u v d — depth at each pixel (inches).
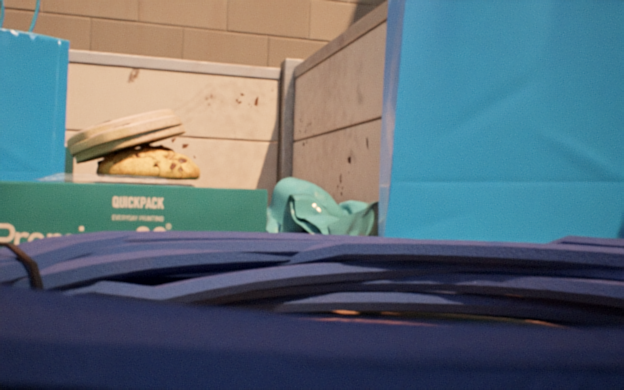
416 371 2.51
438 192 17.16
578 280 10.42
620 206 16.61
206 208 15.12
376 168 42.54
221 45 117.90
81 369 2.64
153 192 15.00
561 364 2.54
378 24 43.03
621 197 16.62
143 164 19.45
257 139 64.67
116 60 60.77
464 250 11.66
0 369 2.71
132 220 15.00
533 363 2.54
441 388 2.48
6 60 26.64
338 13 124.15
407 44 17.43
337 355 2.54
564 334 2.69
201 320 2.80
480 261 11.64
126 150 20.47
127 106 61.19
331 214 31.81
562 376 2.53
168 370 2.59
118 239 10.59
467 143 17.08
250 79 64.47
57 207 14.85
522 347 2.62
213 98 63.44
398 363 2.52
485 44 16.95
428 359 2.54
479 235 16.97
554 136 16.80
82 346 2.71
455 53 17.08
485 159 17.03
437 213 17.13
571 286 10.44
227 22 118.28
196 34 116.67
